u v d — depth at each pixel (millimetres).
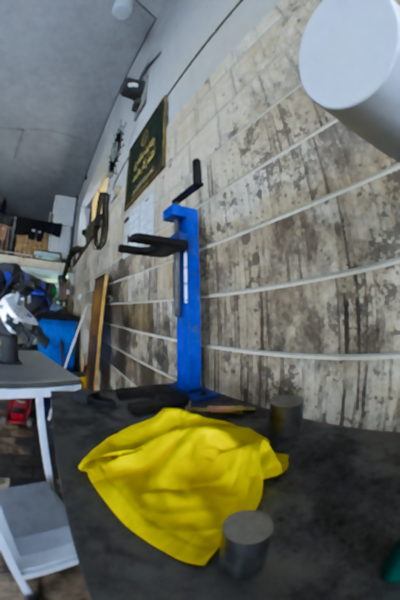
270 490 169
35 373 544
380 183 302
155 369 941
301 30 443
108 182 2418
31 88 2684
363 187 333
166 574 72
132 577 67
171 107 1196
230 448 238
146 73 1823
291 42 478
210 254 721
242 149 642
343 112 96
